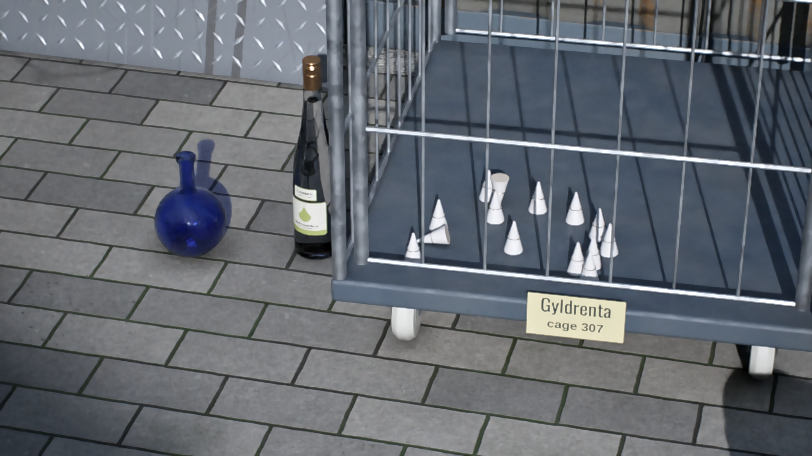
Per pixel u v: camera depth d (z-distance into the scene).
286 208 3.432
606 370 3.034
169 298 3.199
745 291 2.901
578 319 2.881
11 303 3.188
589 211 3.089
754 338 2.842
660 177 3.176
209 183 3.503
